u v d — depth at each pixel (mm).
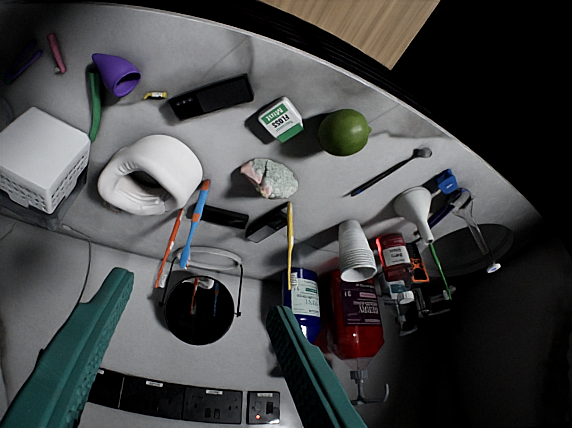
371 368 660
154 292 581
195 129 324
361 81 264
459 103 987
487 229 687
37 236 512
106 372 411
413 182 396
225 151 357
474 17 707
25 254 469
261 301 683
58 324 425
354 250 425
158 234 543
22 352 343
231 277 695
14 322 368
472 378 642
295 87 275
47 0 155
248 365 557
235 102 275
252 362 565
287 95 284
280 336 115
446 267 767
